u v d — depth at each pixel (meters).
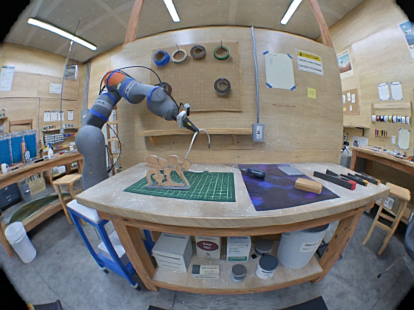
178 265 0.677
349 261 0.604
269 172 0.708
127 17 1.652
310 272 0.558
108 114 0.657
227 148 0.916
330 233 1.036
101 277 0.599
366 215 1.056
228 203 0.426
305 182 0.474
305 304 0.429
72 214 0.531
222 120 0.881
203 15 2.059
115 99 0.697
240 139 0.899
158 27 2.298
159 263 0.694
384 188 0.324
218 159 0.934
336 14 1.075
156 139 0.917
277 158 0.910
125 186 0.534
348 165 1.531
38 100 1.471
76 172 3.043
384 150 0.954
